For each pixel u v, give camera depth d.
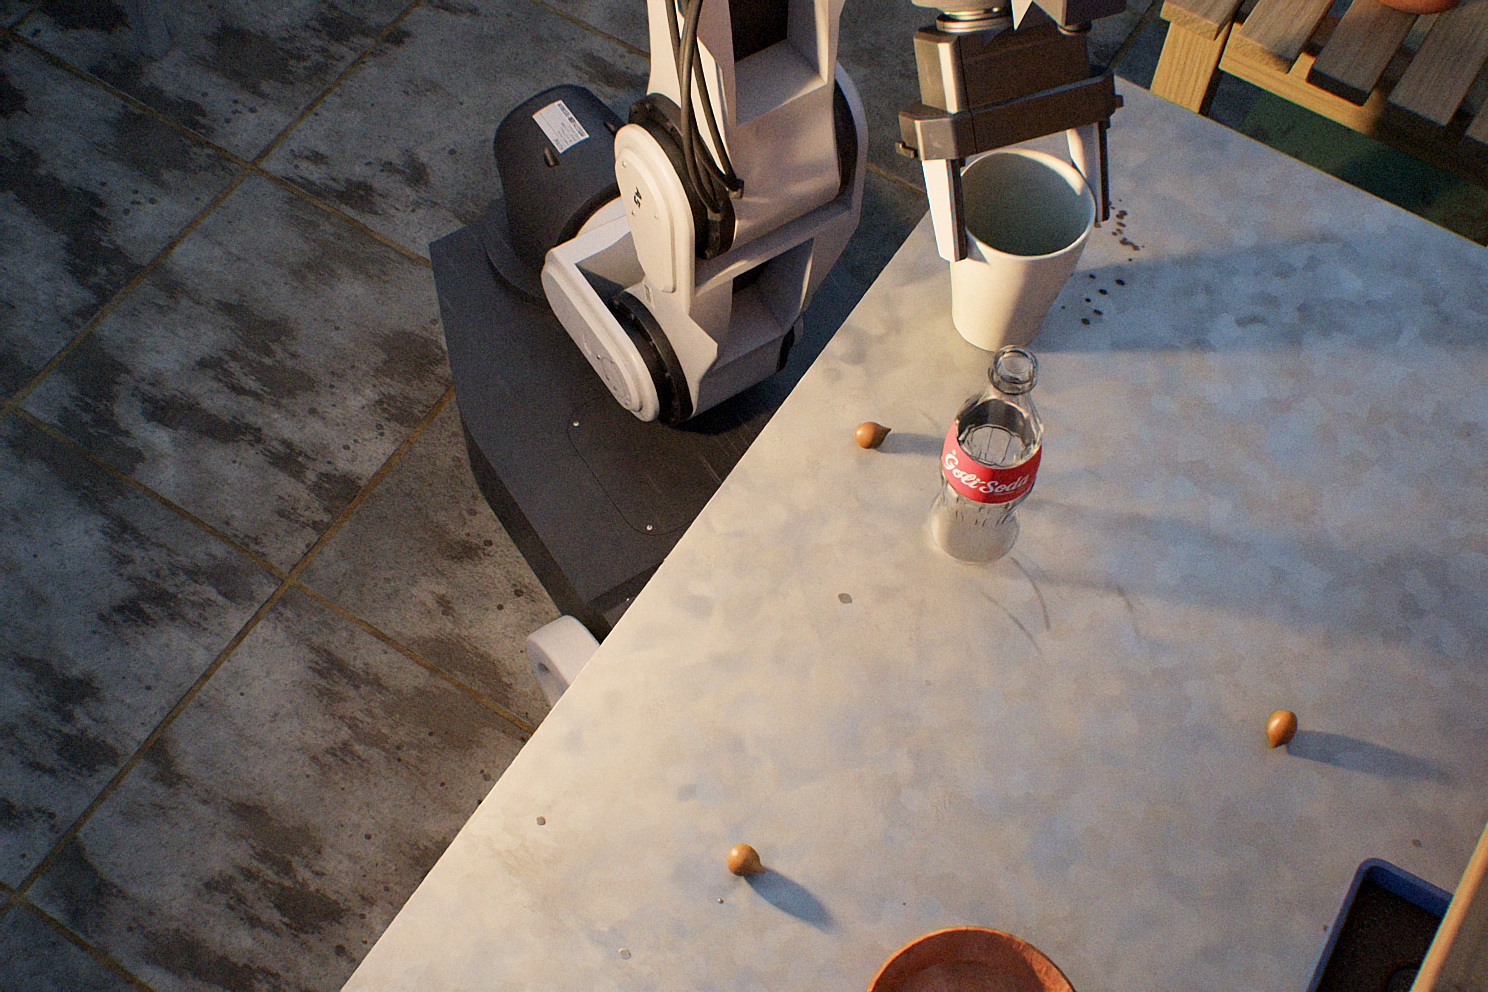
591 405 1.928
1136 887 0.949
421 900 0.940
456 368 1.949
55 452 2.087
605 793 0.970
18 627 1.979
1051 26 0.974
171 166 2.295
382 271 2.220
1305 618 1.027
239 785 1.894
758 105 1.402
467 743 1.921
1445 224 1.854
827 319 1.988
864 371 1.105
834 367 1.106
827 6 1.351
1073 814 0.968
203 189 2.278
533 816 0.963
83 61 2.378
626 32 2.418
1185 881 0.951
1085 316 1.127
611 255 1.837
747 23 1.395
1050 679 1.007
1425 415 1.096
